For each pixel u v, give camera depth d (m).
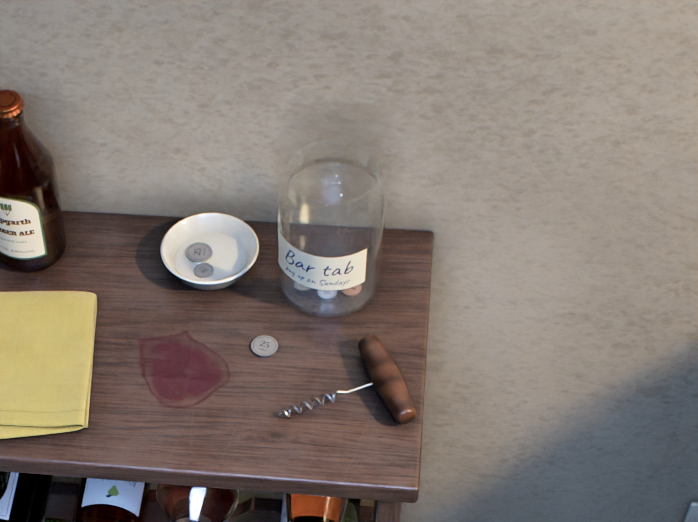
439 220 1.440
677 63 1.262
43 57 1.347
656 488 1.727
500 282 1.495
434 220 1.441
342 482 1.294
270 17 1.280
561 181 1.381
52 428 1.338
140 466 1.316
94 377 1.373
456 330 1.560
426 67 1.299
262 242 1.453
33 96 1.384
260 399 1.348
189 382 1.363
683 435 1.645
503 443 1.699
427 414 1.676
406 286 1.411
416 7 1.252
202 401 1.351
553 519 1.802
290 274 1.368
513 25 1.253
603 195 1.388
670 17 1.227
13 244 1.416
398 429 1.320
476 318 1.541
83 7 1.297
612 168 1.361
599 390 1.605
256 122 1.374
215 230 1.455
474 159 1.374
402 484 1.288
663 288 1.472
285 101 1.350
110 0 1.288
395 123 1.353
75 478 1.868
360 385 1.350
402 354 1.367
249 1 1.269
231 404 1.347
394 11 1.258
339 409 1.336
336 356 1.370
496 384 1.619
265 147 1.396
